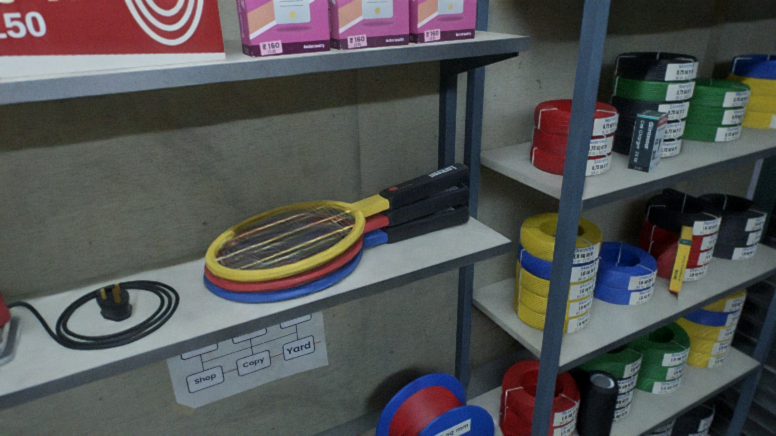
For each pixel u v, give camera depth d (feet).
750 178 5.403
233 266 2.711
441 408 3.336
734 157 3.421
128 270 2.755
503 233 4.066
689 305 3.874
